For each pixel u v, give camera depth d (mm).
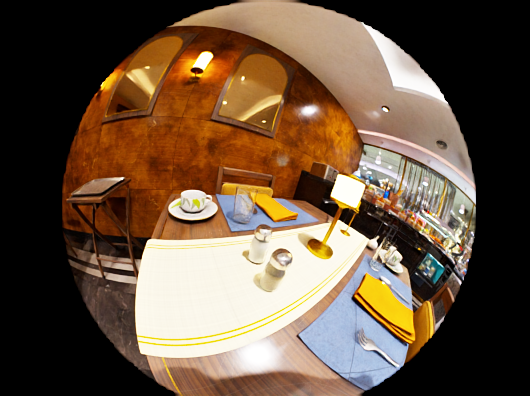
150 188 655
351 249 383
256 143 1007
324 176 1202
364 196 1895
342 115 1388
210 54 275
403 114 502
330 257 304
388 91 385
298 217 552
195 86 473
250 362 58
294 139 1188
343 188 250
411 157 1124
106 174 294
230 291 161
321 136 1367
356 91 763
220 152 882
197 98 547
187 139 684
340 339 87
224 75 523
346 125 1546
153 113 403
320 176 1246
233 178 1053
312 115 1139
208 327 91
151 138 499
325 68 615
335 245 390
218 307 127
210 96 591
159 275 125
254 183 1194
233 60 448
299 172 1448
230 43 284
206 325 93
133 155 449
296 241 361
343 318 128
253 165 1098
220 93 602
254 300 158
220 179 643
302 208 716
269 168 1204
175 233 235
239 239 299
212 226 316
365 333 82
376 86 454
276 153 1163
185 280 145
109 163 289
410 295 121
